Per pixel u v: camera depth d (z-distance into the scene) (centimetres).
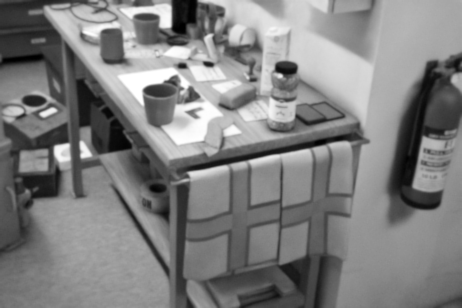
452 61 202.2
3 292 269.3
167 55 249.9
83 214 317.9
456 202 248.8
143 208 288.2
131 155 327.0
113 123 377.4
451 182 242.1
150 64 242.1
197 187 183.5
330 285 245.5
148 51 252.5
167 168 203.1
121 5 298.4
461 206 251.3
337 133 208.9
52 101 375.7
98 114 359.7
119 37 236.9
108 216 317.5
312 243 212.9
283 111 198.7
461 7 205.5
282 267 259.4
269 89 222.3
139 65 240.9
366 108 207.6
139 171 314.7
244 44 246.1
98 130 356.8
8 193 281.0
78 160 321.2
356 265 239.3
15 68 460.9
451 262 265.0
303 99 222.9
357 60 207.2
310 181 200.4
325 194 206.5
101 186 339.4
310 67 231.2
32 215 315.2
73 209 321.0
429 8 199.8
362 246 236.0
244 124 205.3
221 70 240.6
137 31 256.3
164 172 206.2
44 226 308.3
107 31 241.6
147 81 228.5
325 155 199.2
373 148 216.2
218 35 262.1
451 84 204.9
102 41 237.2
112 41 236.1
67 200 327.2
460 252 264.7
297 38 235.2
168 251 264.4
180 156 186.7
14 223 289.3
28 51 459.5
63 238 301.3
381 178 224.4
